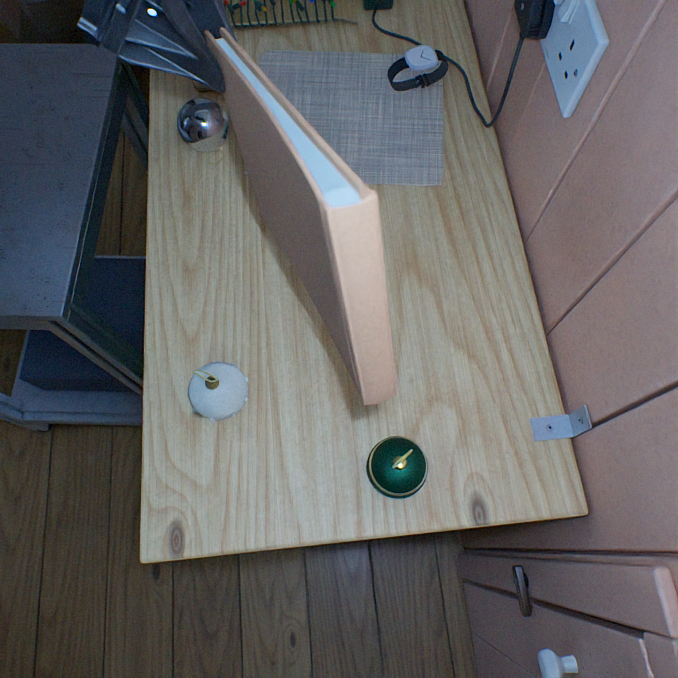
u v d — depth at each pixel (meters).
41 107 0.772
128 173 1.666
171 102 0.781
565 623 0.659
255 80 0.361
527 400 0.626
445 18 0.827
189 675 1.210
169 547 0.578
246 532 0.582
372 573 1.286
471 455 0.606
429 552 1.288
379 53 0.804
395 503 0.590
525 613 0.768
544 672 0.634
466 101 0.773
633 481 0.500
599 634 0.569
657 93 0.410
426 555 1.285
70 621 1.251
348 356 0.374
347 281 0.295
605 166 0.493
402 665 1.210
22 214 0.712
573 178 0.556
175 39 0.382
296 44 0.814
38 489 1.352
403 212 0.713
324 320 0.434
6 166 0.738
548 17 0.540
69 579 1.281
